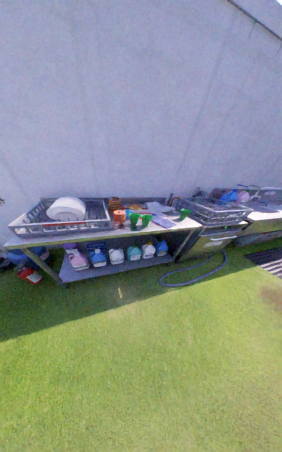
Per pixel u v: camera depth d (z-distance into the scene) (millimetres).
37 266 1188
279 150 1413
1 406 568
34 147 798
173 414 584
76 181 1034
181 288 1209
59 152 858
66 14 518
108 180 1102
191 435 541
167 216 1031
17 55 554
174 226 863
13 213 1085
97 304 1011
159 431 544
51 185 997
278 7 664
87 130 812
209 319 974
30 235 618
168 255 1413
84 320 902
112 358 736
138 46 626
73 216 701
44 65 592
